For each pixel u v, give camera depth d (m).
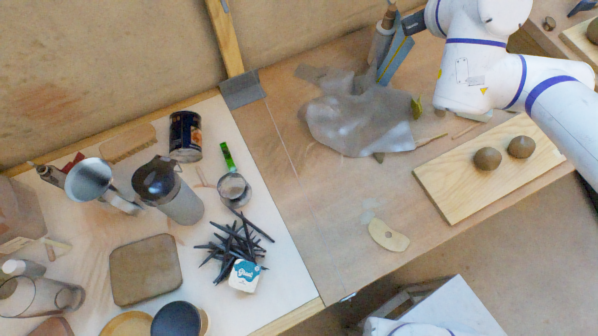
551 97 0.523
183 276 0.814
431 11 0.659
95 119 0.925
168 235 0.828
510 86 0.580
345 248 0.842
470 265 1.560
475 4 0.548
